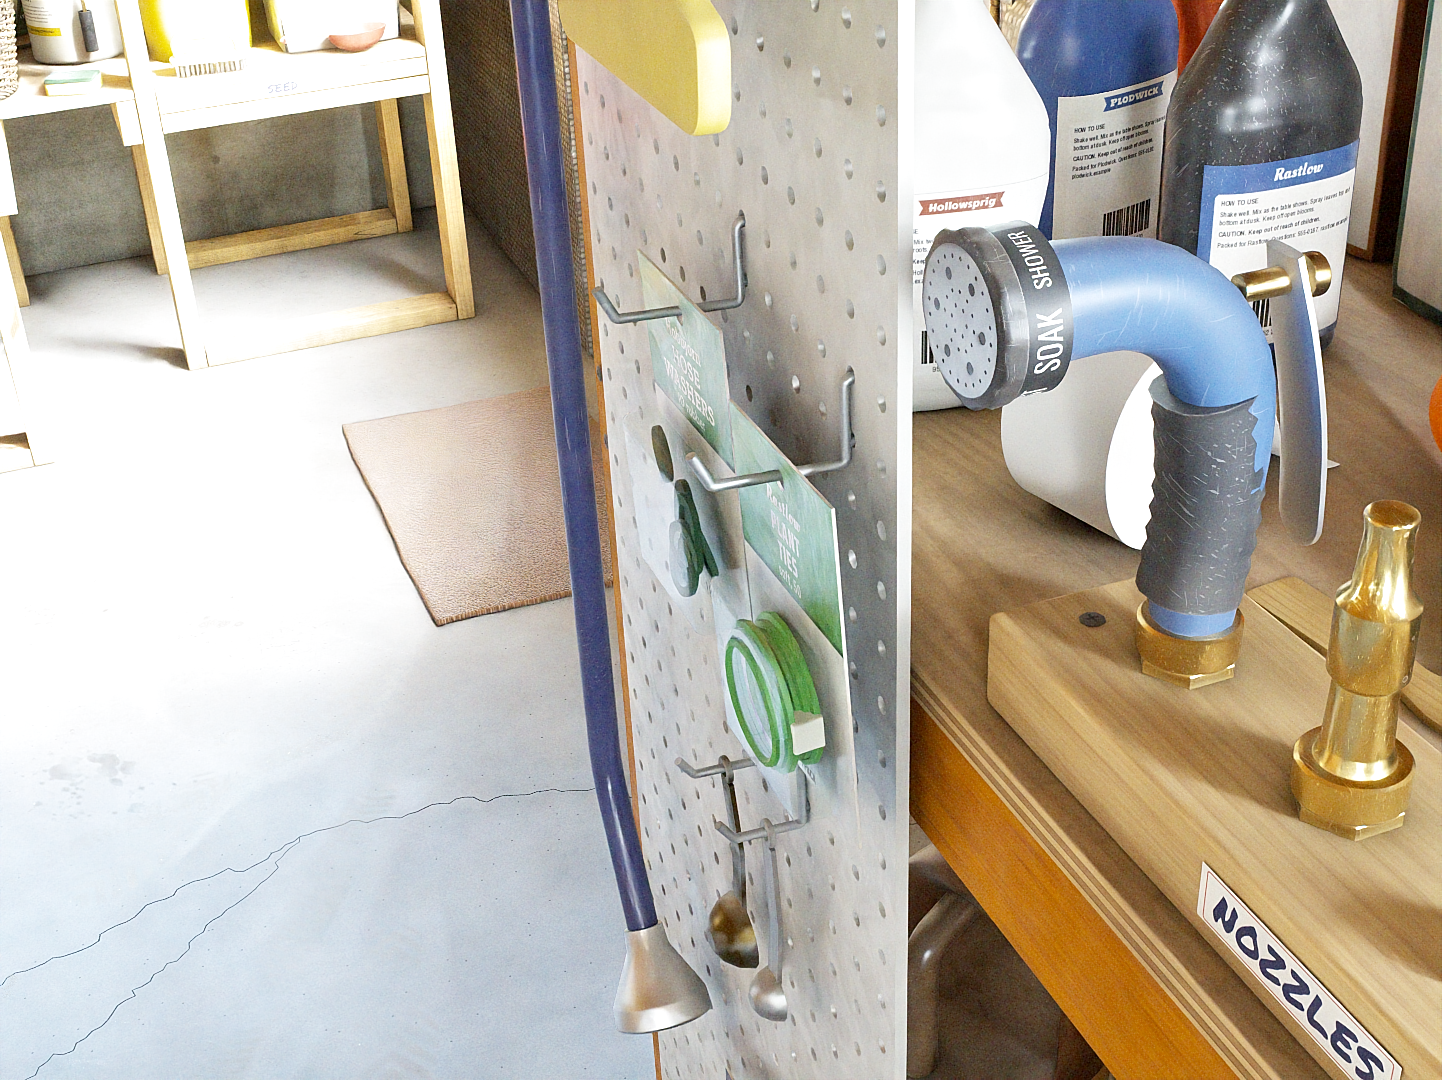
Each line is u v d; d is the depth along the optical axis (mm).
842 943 815
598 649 986
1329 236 868
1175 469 570
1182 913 564
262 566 3120
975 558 755
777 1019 859
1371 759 527
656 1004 1008
